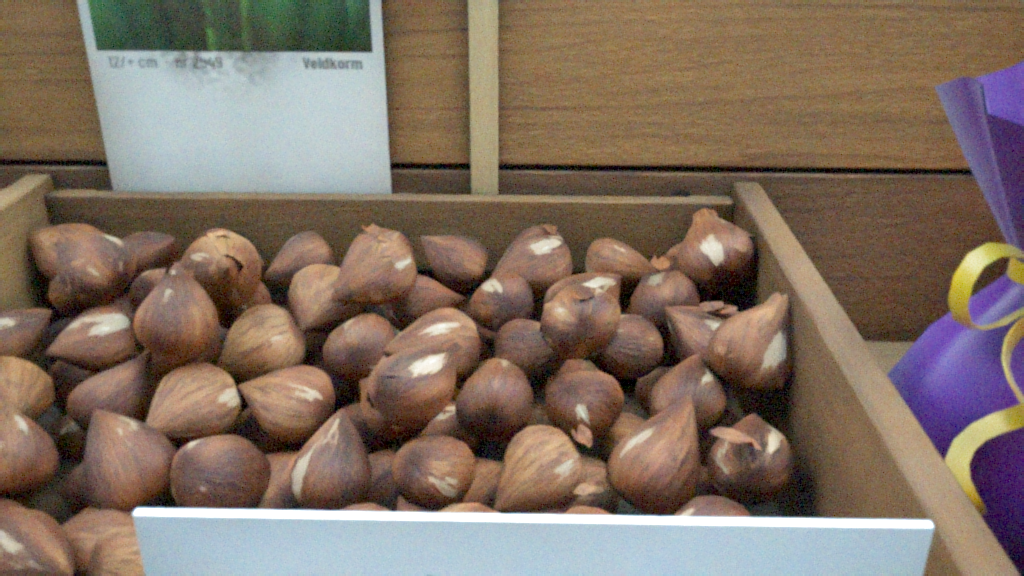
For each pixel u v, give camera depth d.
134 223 0.558
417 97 0.541
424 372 0.381
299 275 0.496
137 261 0.523
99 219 0.558
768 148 0.550
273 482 0.409
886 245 0.573
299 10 0.513
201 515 0.142
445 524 0.142
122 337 0.462
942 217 0.565
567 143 0.551
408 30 0.525
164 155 0.550
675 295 0.483
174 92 0.534
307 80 0.530
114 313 0.467
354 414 0.451
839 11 0.517
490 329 0.496
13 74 0.540
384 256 0.456
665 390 0.420
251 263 0.462
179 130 0.544
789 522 0.141
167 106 0.538
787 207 0.565
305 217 0.555
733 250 0.482
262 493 0.399
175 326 0.421
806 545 0.142
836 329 0.385
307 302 0.483
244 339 0.456
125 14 0.516
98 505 0.388
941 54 0.525
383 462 0.418
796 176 0.557
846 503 0.350
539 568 0.145
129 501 0.386
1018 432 0.352
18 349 0.456
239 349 0.456
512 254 0.527
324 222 0.556
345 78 0.529
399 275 0.457
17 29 0.529
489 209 0.550
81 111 0.548
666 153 0.552
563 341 0.420
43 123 0.552
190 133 0.544
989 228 0.568
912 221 0.567
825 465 0.375
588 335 0.419
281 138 0.545
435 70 0.534
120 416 0.405
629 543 0.143
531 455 0.387
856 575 0.145
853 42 0.523
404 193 0.563
